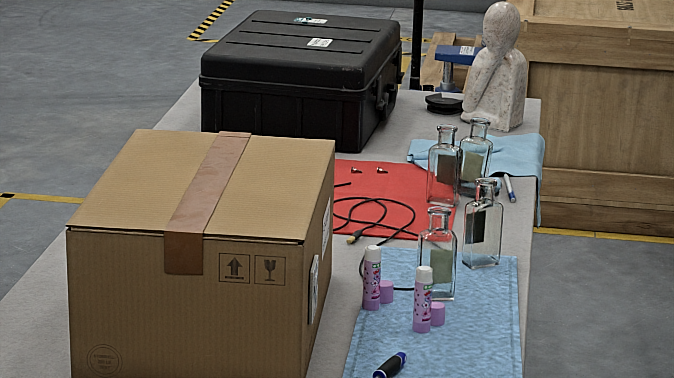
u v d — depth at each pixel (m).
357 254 2.330
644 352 3.832
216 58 2.789
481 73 2.960
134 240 1.820
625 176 4.552
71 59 6.363
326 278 2.153
